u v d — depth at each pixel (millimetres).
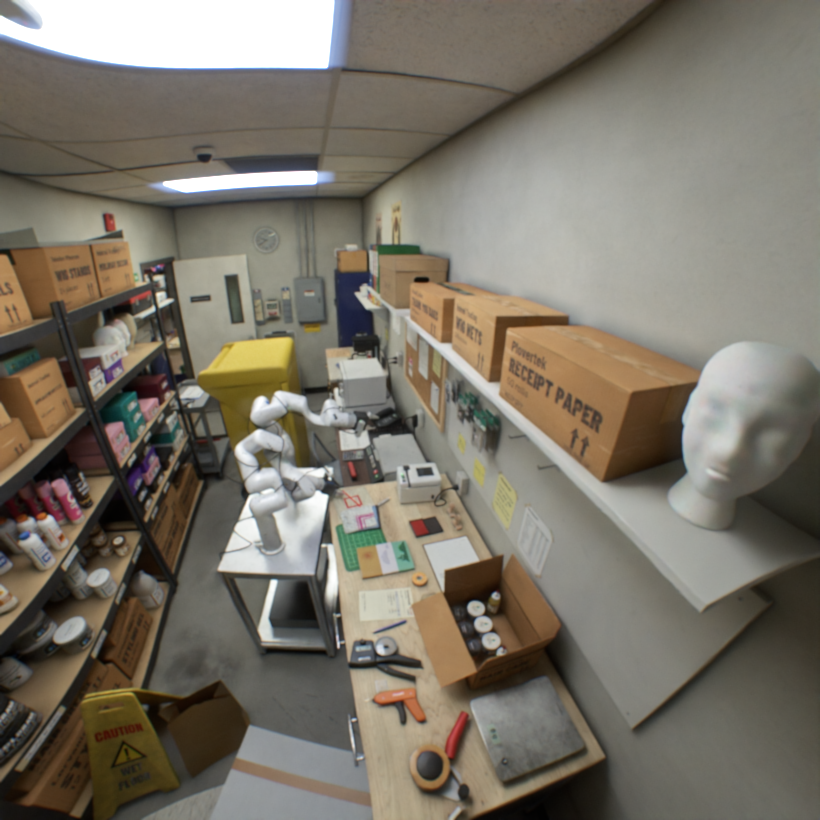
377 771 789
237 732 1350
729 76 448
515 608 1185
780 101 403
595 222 794
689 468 415
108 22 577
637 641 712
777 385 316
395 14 579
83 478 1569
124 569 1650
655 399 501
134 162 1539
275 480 1554
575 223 864
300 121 1253
